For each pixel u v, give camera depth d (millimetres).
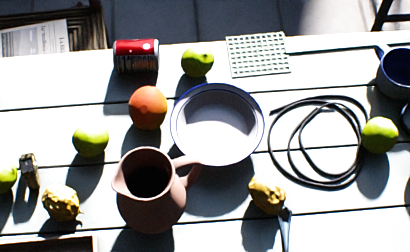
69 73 1323
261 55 1335
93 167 1230
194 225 1176
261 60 1330
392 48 1260
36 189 1211
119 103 1298
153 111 1210
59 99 1296
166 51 1343
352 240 1158
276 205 1141
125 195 1002
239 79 1310
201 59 1255
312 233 1166
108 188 1210
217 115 1261
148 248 1158
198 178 1217
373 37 1352
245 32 2247
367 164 1224
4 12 2305
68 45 1703
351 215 1180
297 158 1232
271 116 1272
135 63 1271
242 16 2278
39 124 1272
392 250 1149
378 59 1299
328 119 1268
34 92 1305
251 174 1219
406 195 1195
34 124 1272
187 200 1198
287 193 1201
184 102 1240
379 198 1193
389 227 1168
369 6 2292
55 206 1129
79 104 1292
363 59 1328
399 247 1151
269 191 1138
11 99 1298
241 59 1329
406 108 1276
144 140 1253
